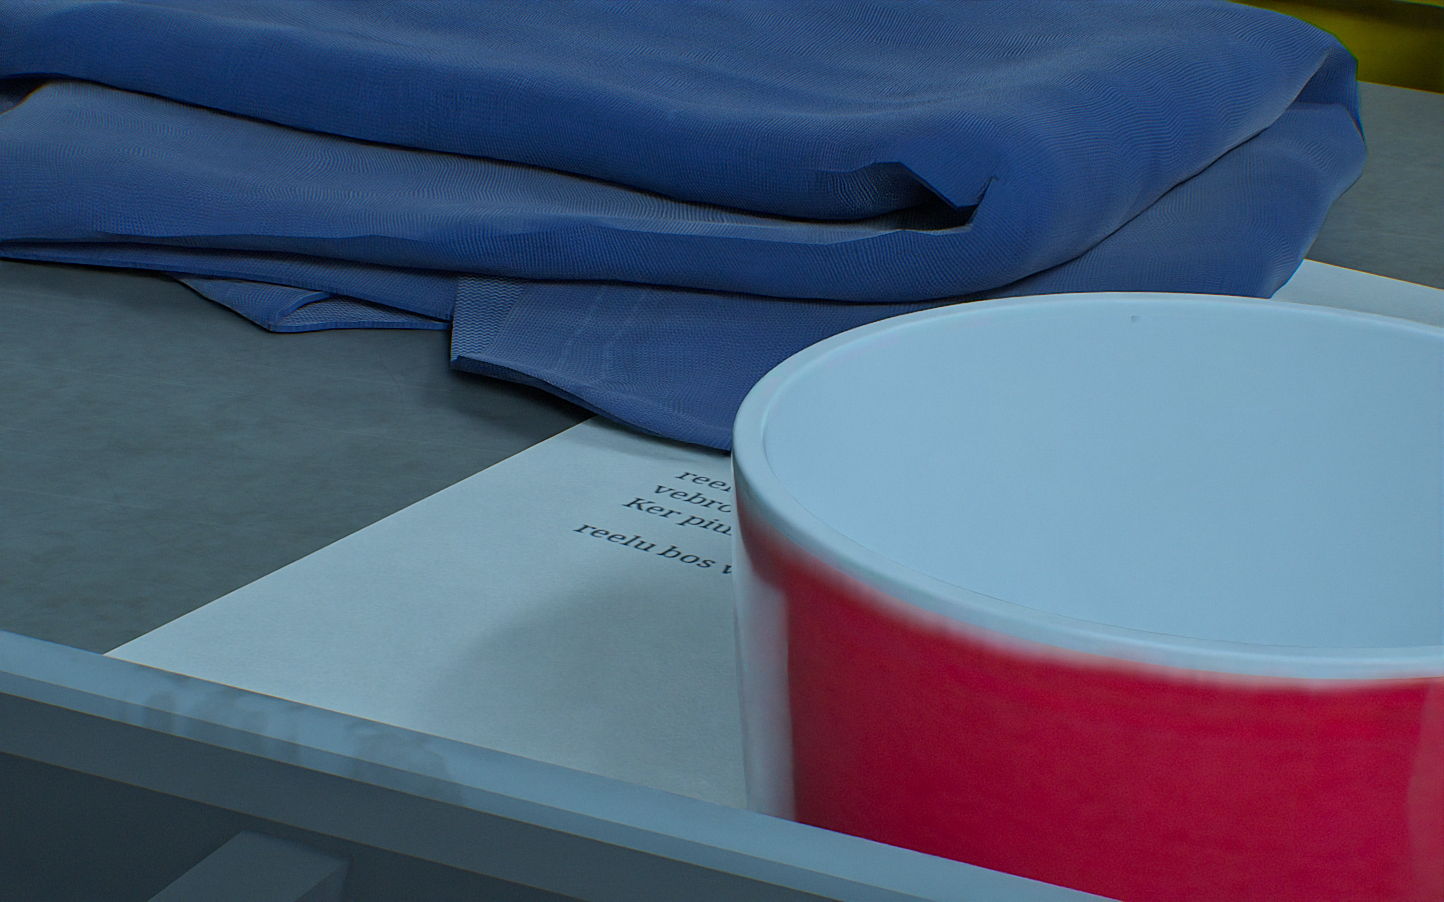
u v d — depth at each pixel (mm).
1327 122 573
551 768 276
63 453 464
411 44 572
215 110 555
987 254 487
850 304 499
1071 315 348
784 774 308
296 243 508
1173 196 539
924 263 489
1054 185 492
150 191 515
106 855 276
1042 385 349
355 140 545
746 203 513
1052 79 527
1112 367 351
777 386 325
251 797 272
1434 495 347
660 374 486
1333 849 285
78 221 514
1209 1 576
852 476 339
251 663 410
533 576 435
